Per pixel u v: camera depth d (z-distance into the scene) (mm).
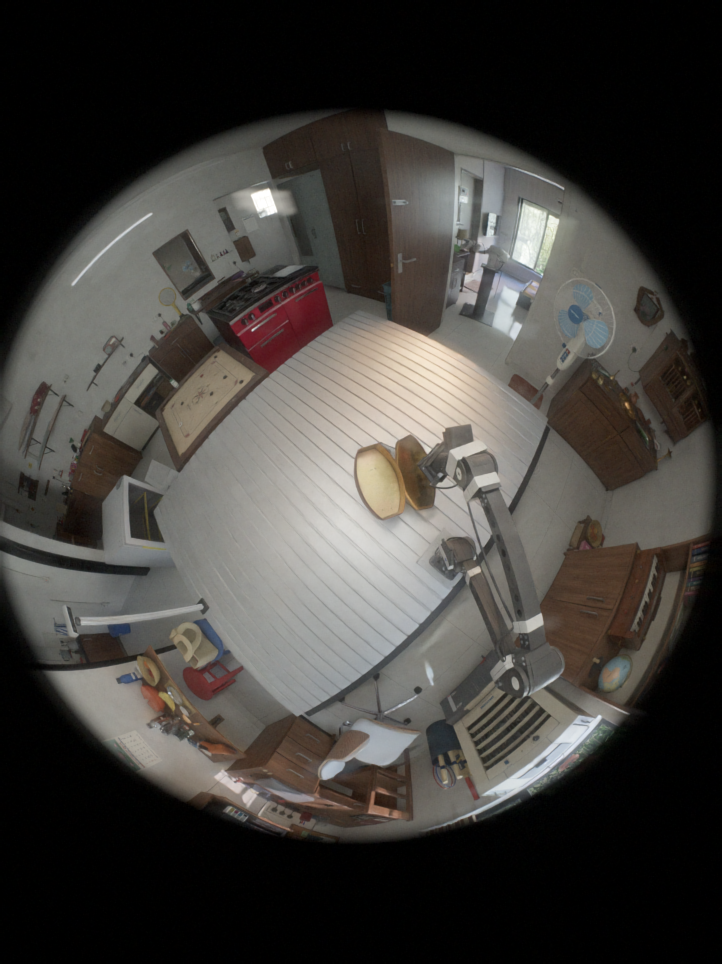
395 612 649
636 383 567
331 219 1371
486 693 723
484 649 1063
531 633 197
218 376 1318
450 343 1926
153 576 1568
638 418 639
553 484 1342
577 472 1319
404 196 524
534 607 217
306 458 875
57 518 1116
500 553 301
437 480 534
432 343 995
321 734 865
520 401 824
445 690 996
